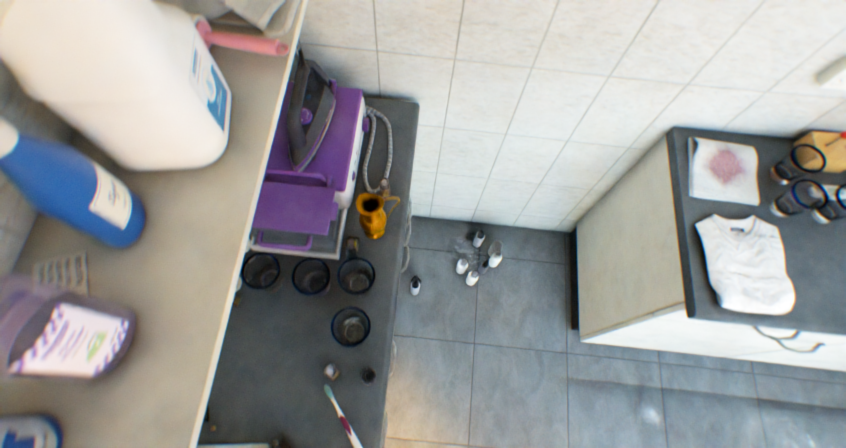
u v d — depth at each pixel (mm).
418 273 2012
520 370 1880
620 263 1523
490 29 1022
